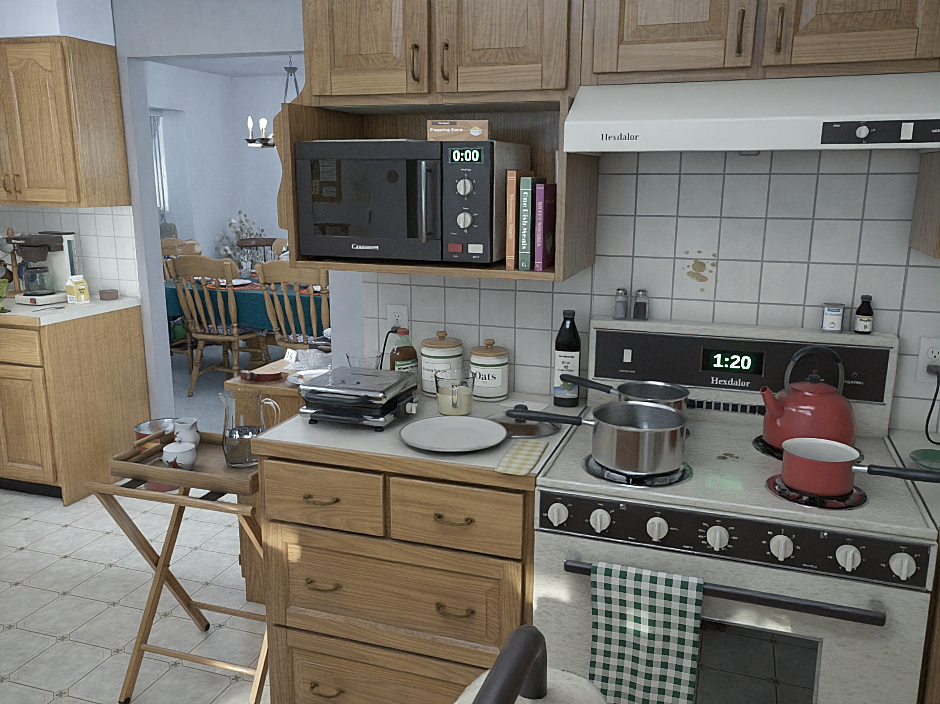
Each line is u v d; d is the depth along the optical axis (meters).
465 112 2.221
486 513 1.778
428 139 1.947
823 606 1.491
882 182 1.940
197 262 5.190
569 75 1.840
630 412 1.862
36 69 3.619
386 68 1.961
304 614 2.006
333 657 2.015
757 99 1.636
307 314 5.210
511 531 1.767
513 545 1.773
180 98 7.032
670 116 1.643
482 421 2.017
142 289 4.084
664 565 1.638
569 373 2.181
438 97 1.952
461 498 1.791
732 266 2.090
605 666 1.648
